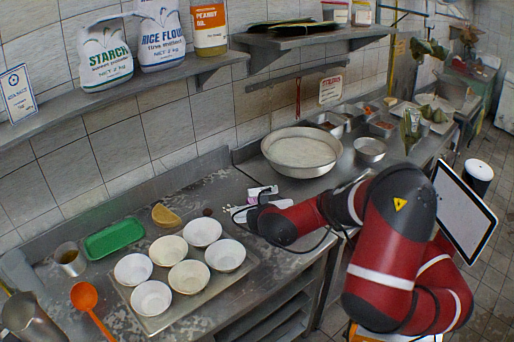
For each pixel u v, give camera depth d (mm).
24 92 615
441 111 1668
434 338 787
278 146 1385
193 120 1165
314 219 762
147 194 1139
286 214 767
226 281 865
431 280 611
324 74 1555
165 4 721
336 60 1570
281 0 1155
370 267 364
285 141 1409
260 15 1129
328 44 1471
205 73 1033
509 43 3028
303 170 1190
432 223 364
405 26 1939
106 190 1036
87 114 870
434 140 1523
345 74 1680
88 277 863
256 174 1329
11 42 587
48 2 609
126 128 991
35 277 837
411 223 354
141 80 767
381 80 1999
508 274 1555
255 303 815
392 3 1700
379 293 347
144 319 751
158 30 750
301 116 1582
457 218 631
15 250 817
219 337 920
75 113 643
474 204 565
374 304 348
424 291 446
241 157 1393
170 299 755
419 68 2409
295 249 956
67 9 663
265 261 922
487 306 1404
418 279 646
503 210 2095
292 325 1259
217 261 913
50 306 749
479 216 549
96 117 897
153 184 1139
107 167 1002
